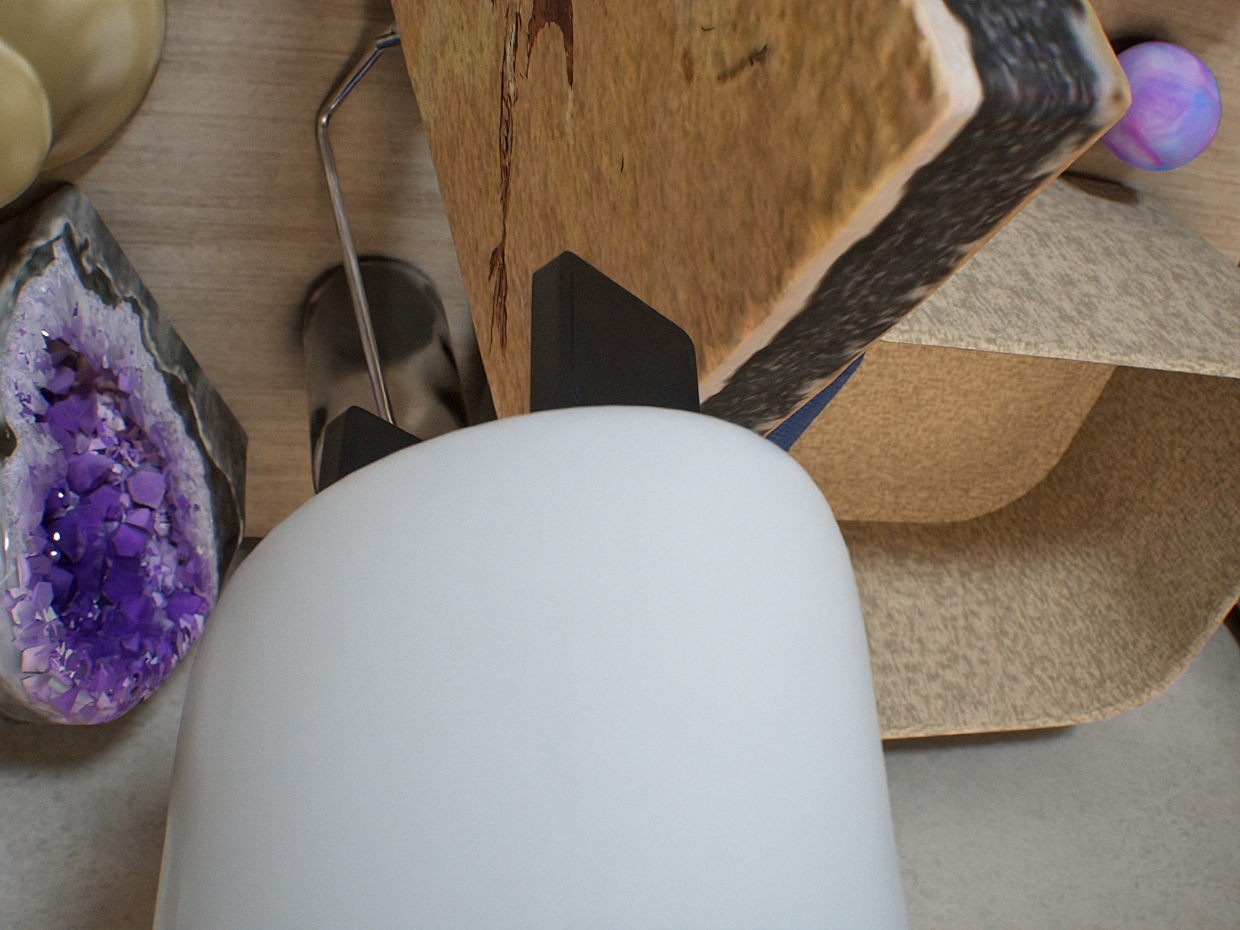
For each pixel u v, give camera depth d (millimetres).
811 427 412
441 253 340
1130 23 338
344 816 86
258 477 379
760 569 94
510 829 81
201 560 321
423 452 104
